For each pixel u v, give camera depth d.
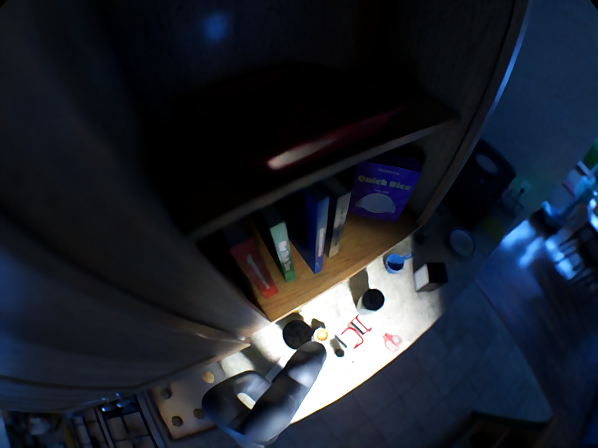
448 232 1.053
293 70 0.319
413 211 0.569
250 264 0.309
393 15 0.279
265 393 0.344
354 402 1.319
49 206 0.057
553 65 0.385
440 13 0.203
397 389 1.334
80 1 0.053
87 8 0.069
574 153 0.512
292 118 0.282
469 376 1.269
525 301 1.514
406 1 0.233
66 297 0.073
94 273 0.099
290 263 0.409
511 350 1.287
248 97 0.312
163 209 0.193
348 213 0.575
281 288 0.479
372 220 0.563
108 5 0.107
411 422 1.155
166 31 0.188
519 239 1.929
